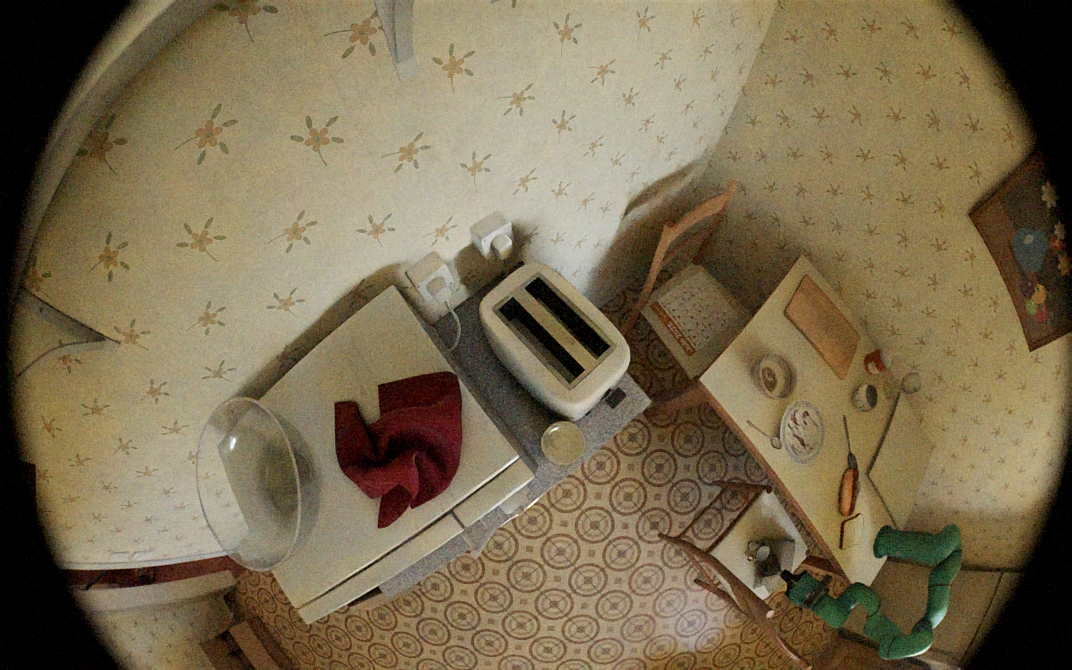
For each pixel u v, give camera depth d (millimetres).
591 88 450
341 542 342
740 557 869
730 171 1015
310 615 297
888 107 370
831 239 814
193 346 288
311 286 406
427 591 1223
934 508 668
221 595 1013
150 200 140
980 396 406
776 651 991
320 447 385
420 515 360
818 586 573
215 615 873
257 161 220
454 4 217
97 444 160
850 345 797
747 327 840
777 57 549
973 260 338
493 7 243
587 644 1127
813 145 666
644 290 1057
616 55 407
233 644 752
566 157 574
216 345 324
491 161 467
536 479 624
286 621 1071
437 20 225
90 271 101
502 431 434
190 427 352
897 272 629
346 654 1043
